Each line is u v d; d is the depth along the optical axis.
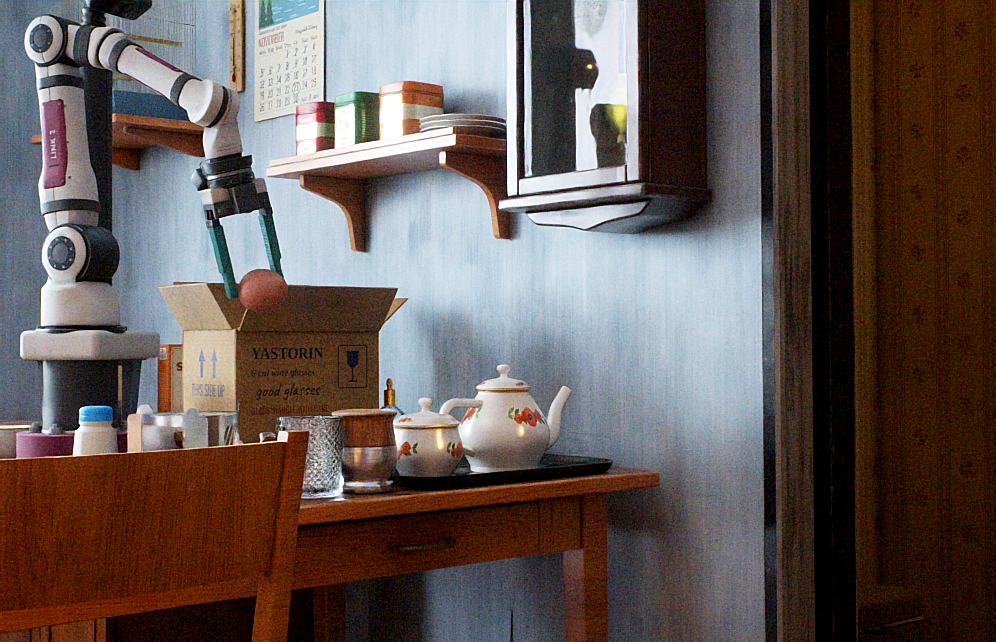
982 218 3.507
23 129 3.372
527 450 1.905
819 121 1.934
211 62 2.997
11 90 3.354
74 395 1.878
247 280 1.858
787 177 1.876
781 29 1.868
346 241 2.610
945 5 3.592
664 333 2.008
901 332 3.679
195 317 2.195
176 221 3.106
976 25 3.526
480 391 1.944
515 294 2.251
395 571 1.733
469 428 1.916
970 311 3.529
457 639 2.352
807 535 1.887
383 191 2.524
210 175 1.845
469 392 2.335
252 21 2.872
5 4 3.349
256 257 2.850
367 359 2.278
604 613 1.968
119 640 2.337
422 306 2.434
